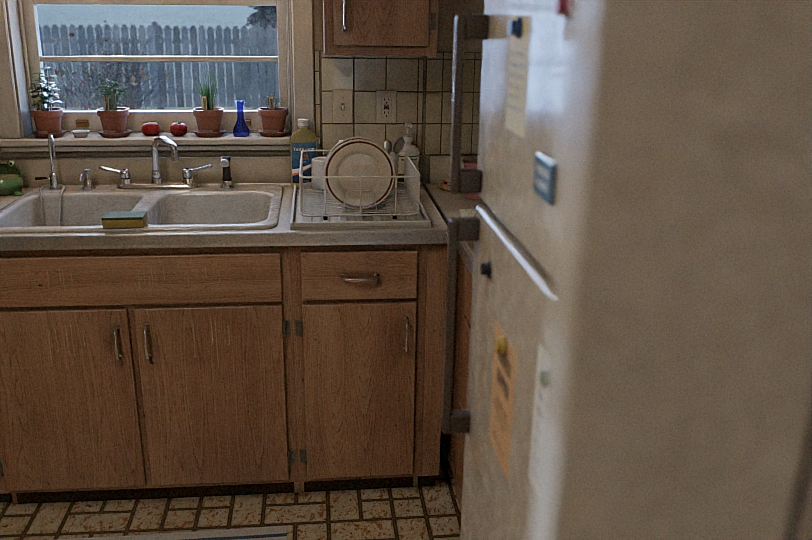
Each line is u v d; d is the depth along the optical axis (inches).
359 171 89.00
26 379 87.58
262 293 87.63
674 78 11.51
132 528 92.50
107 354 87.77
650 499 13.85
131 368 88.64
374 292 89.13
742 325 12.90
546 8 37.02
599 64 11.36
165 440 91.95
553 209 36.65
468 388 58.74
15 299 84.56
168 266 85.40
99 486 92.87
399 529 93.59
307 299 88.47
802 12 11.35
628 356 12.90
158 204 97.40
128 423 90.72
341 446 94.90
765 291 12.74
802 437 13.79
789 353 13.14
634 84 11.49
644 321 12.72
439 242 87.36
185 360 89.08
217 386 90.54
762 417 13.50
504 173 46.14
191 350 88.78
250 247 86.46
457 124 51.06
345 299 89.05
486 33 49.44
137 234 83.18
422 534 92.77
